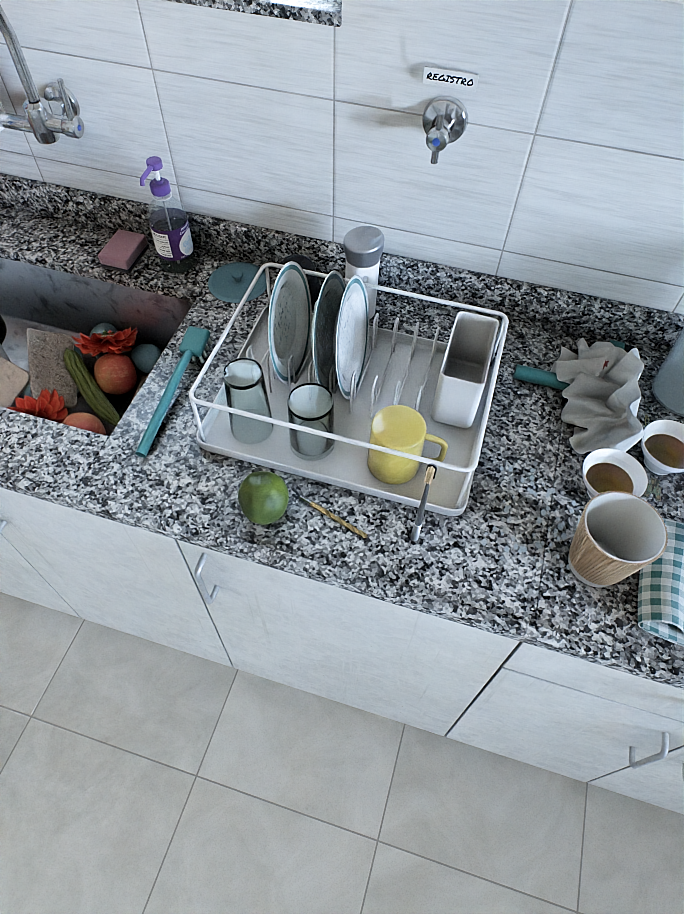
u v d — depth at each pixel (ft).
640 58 2.581
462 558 2.873
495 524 2.973
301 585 3.149
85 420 3.727
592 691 3.123
